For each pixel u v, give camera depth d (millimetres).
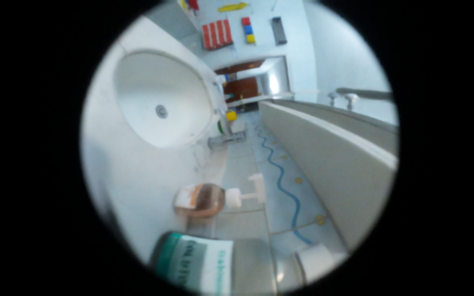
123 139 71
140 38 71
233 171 280
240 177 252
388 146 54
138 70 141
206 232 121
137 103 184
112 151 55
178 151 177
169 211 110
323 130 113
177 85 360
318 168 136
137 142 91
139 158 90
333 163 99
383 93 181
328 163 110
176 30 774
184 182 171
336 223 79
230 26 966
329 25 538
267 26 951
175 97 372
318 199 135
